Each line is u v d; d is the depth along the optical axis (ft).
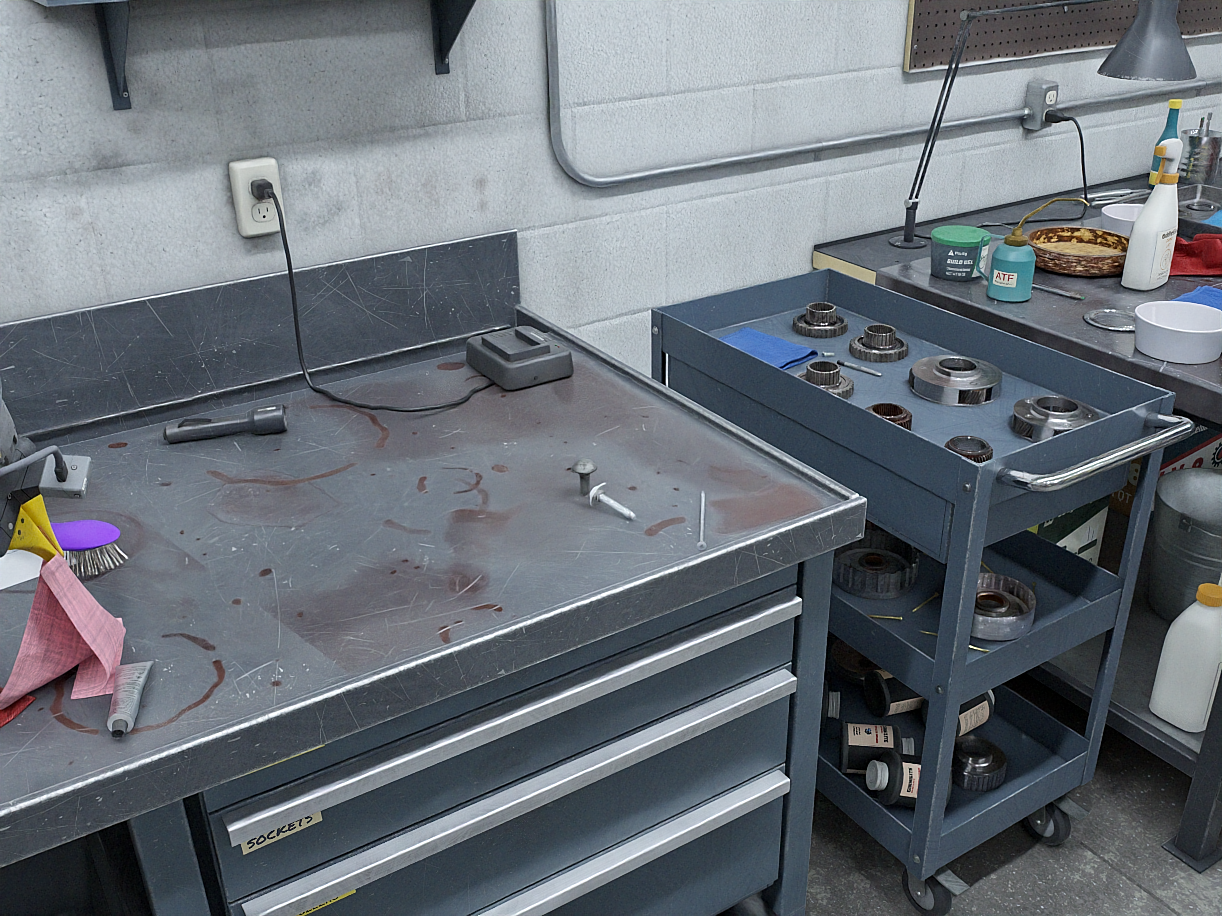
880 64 7.846
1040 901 6.550
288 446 5.338
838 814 7.194
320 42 5.820
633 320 7.520
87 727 3.575
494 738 4.132
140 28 5.358
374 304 6.417
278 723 3.579
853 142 7.876
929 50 7.947
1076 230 7.920
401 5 5.969
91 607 3.733
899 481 5.525
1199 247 7.496
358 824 4.043
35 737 3.537
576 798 4.599
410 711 3.845
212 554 4.490
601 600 4.124
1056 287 7.269
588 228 7.077
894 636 5.824
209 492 4.948
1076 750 6.818
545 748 4.401
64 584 3.637
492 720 4.122
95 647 3.680
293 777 3.819
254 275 6.077
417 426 5.508
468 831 4.233
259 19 5.624
